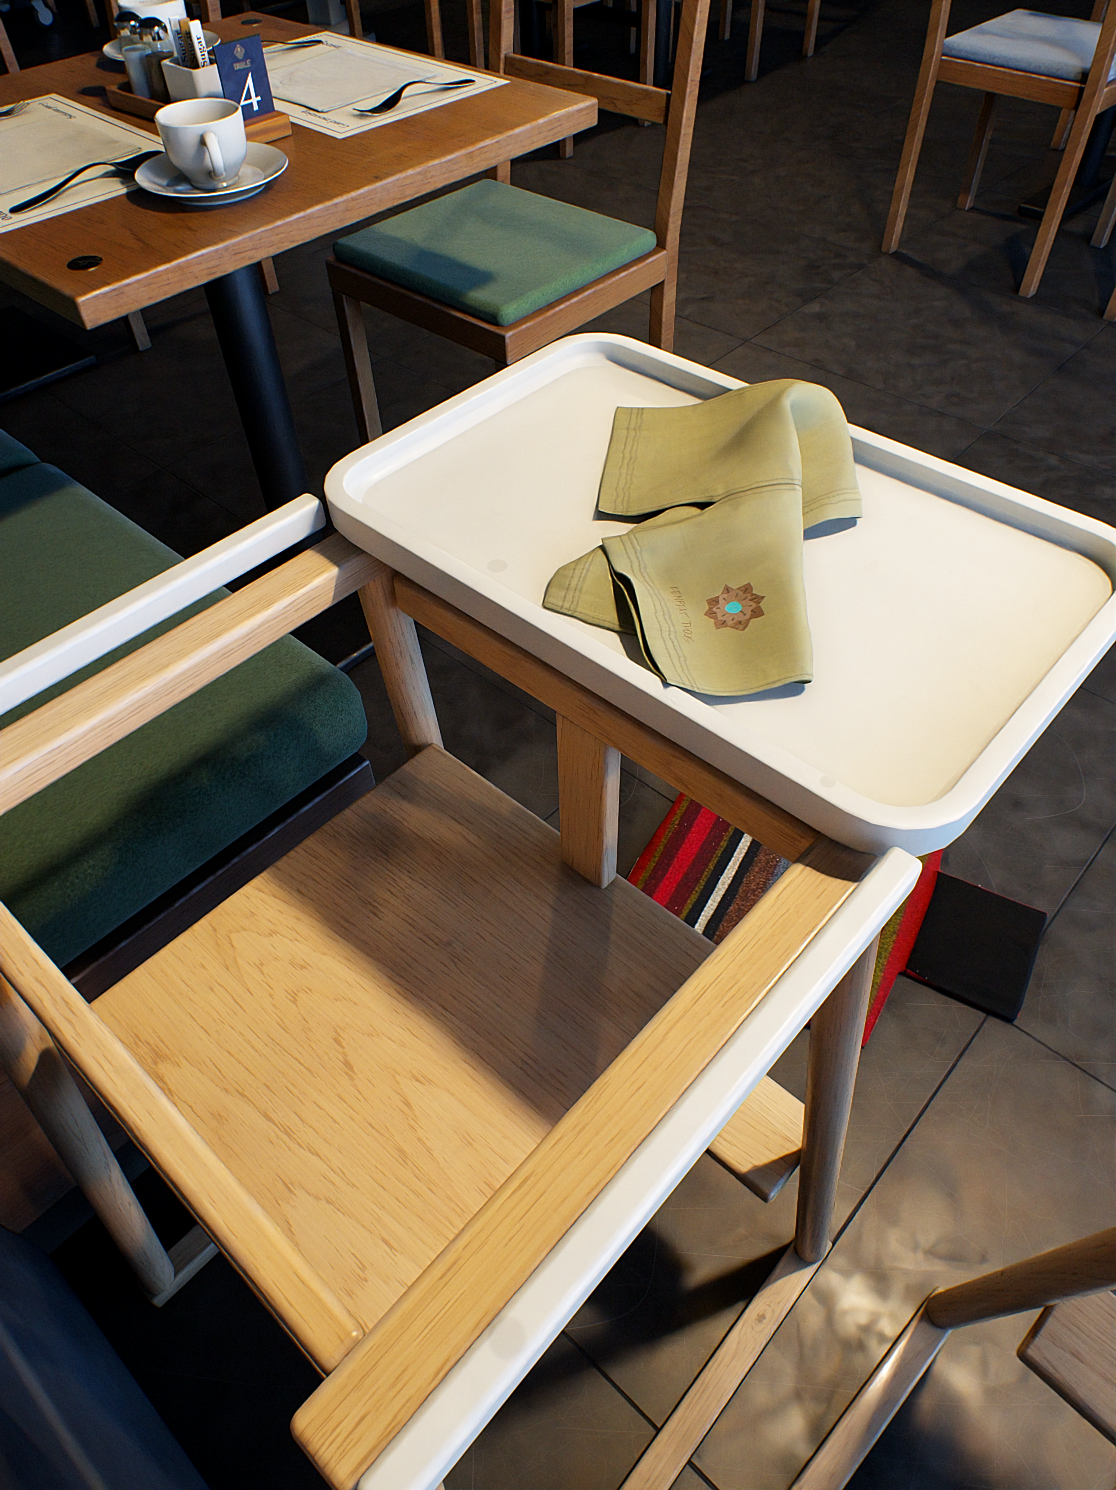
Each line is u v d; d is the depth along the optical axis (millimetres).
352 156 1091
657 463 628
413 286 1556
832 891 435
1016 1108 1124
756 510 552
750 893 1301
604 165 3119
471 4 3092
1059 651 509
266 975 646
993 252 2625
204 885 924
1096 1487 896
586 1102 376
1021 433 2045
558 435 658
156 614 553
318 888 690
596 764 590
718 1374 939
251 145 1073
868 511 593
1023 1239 1034
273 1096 593
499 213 1692
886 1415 914
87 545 1104
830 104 3454
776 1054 369
